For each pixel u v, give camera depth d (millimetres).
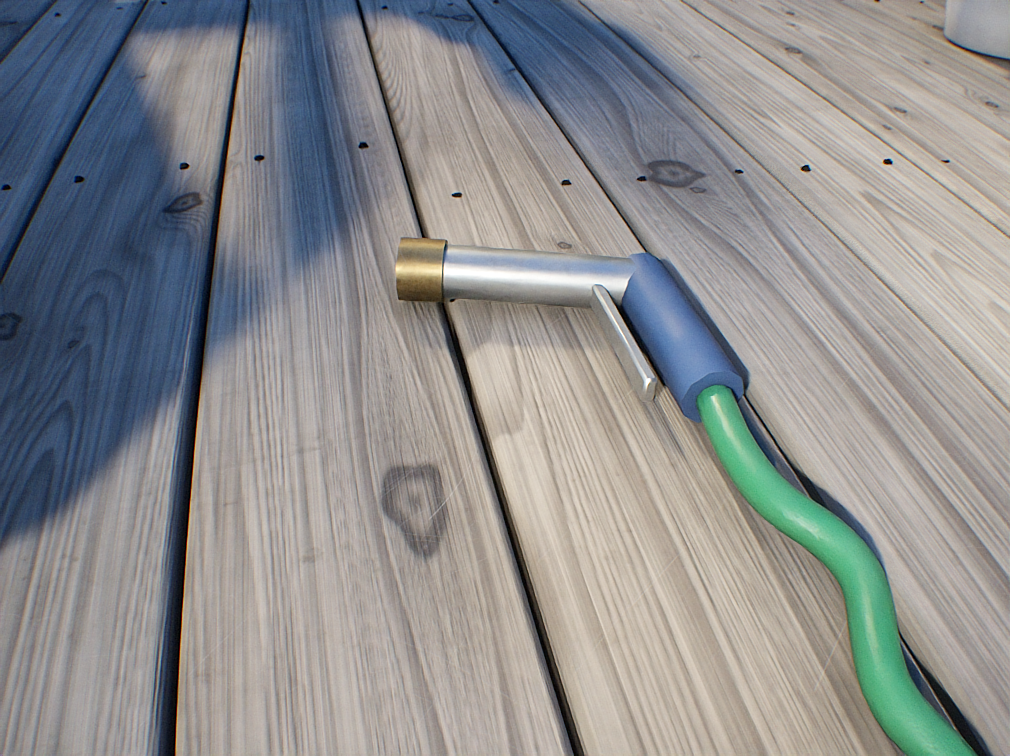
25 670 287
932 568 334
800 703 287
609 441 391
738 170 628
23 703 276
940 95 805
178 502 360
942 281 514
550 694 291
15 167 623
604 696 289
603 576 330
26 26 958
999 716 280
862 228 565
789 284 502
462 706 285
